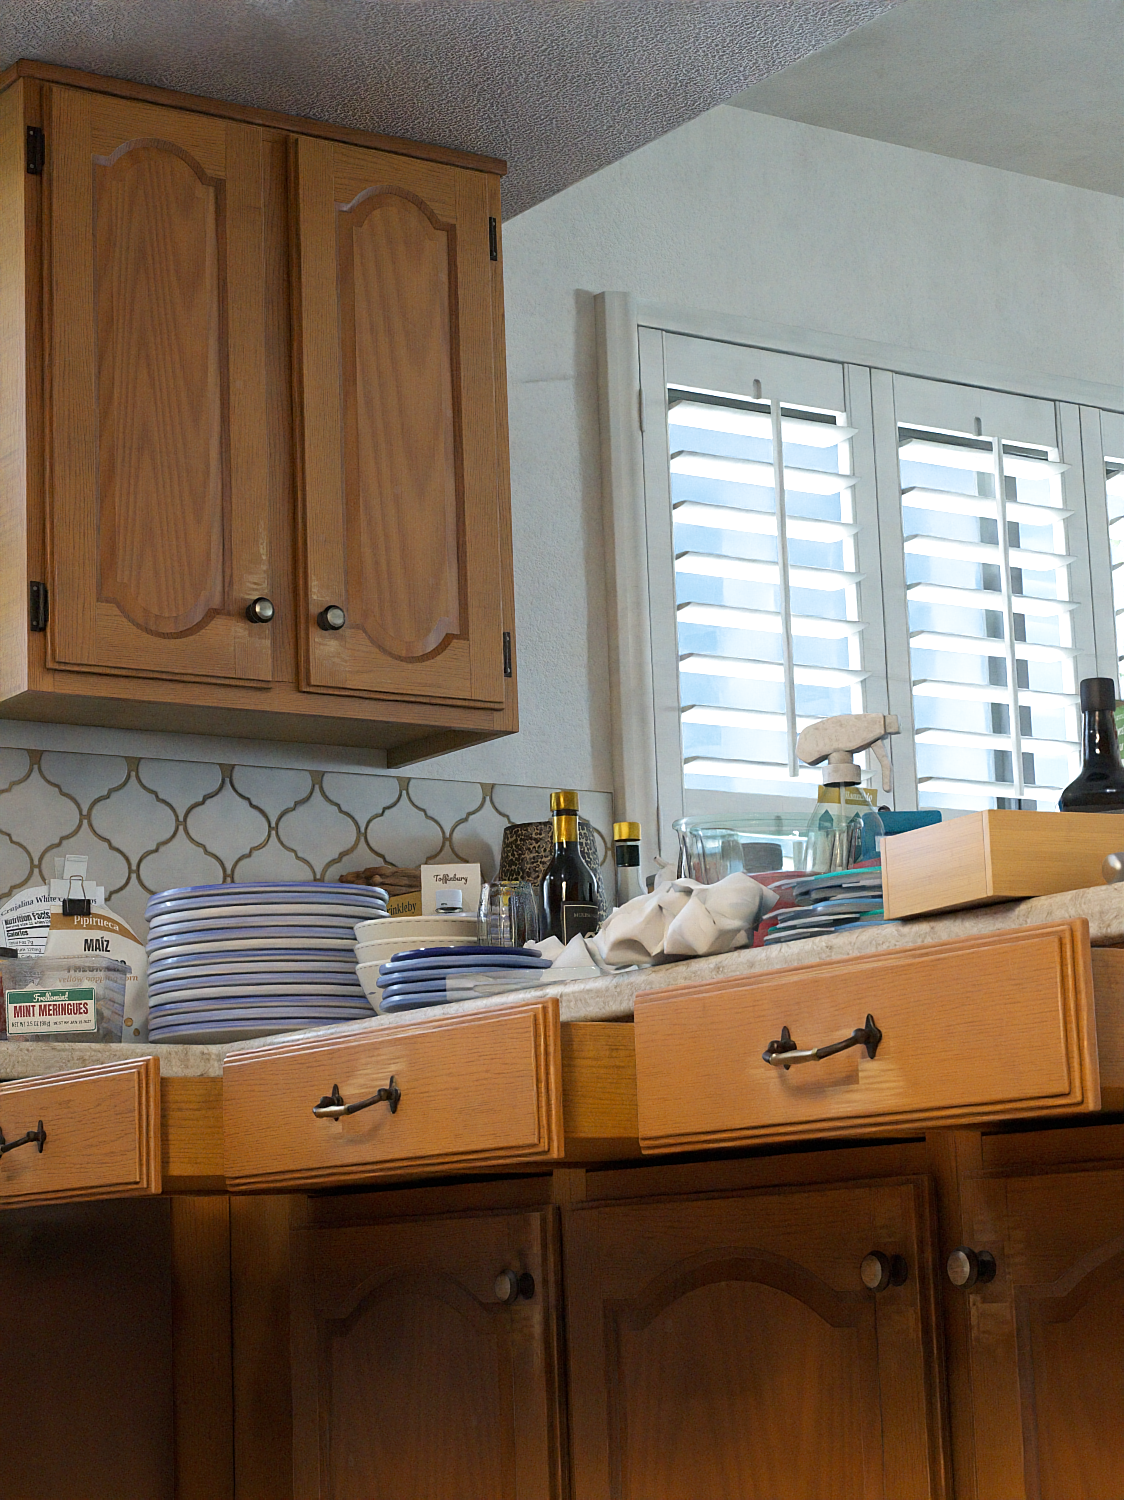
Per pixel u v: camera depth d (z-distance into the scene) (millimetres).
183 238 3814
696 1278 2603
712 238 4731
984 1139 2345
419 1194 2999
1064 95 4805
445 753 4136
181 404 3773
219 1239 3295
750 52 3812
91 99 3769
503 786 4334
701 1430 2578
